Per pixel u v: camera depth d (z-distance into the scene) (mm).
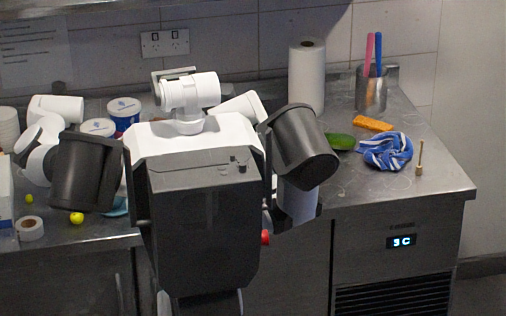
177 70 1815
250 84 2987
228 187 1699
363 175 2644
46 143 2038
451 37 3098
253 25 2920
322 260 2622
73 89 2897
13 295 2454
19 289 2448
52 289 2471
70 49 2828
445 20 3060
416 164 2690
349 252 2632
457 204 2628
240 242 1782
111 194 1818
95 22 2802
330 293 2710
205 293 1875
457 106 3245
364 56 3063
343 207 2518
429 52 3109
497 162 3409
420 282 2771
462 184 2601
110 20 2809
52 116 2209
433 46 3101
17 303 2470
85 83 2896
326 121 2905
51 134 2137
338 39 3010
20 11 2409
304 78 2845
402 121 2902
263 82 2993
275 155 1862
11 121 2723
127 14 2811
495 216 3540
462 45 3123
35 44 2796
